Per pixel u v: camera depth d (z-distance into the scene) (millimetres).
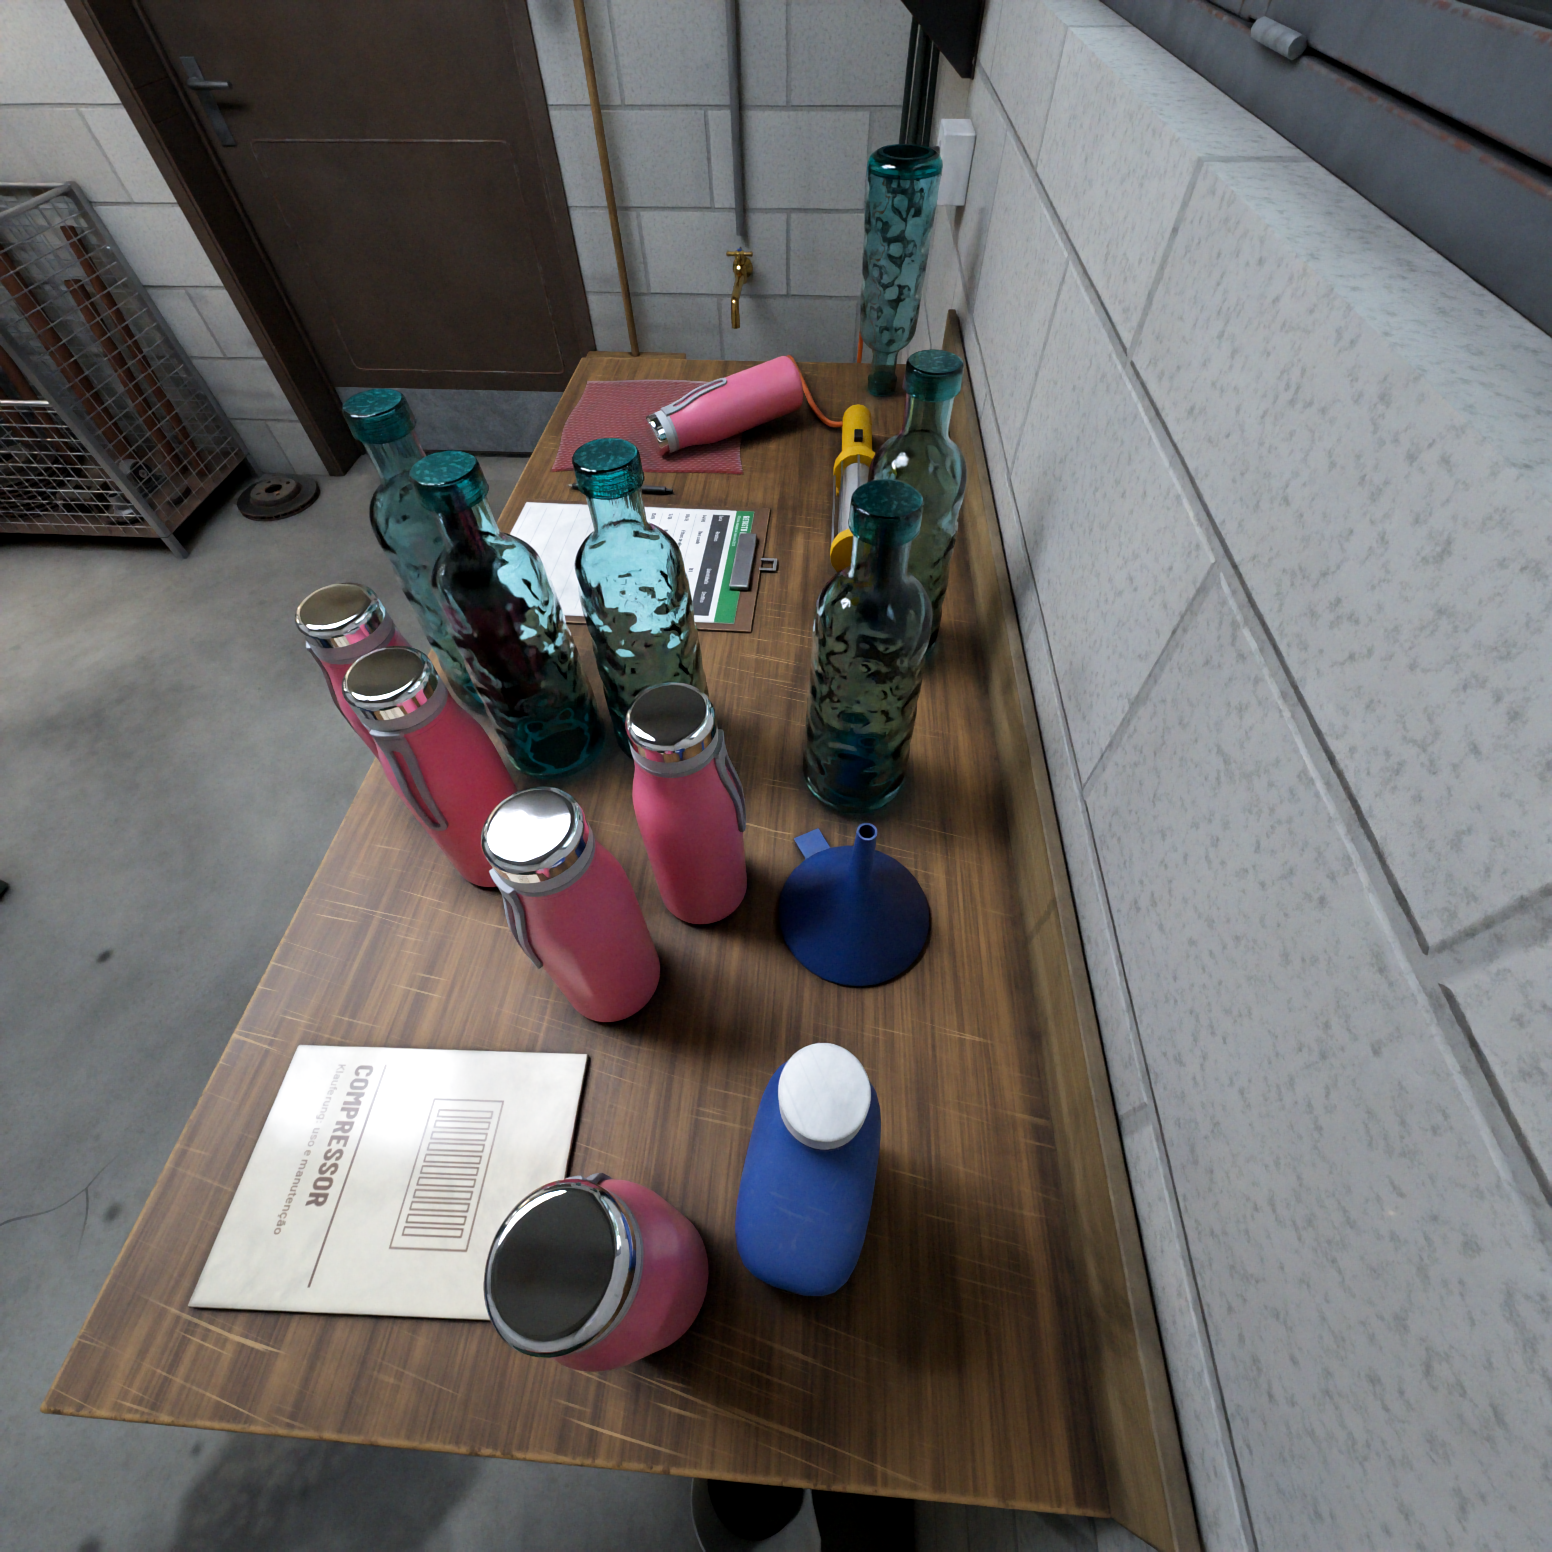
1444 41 291
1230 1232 302
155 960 1472
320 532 2363
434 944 557
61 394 2395
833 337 2089
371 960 550
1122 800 428
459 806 491
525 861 350
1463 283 269
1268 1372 274
